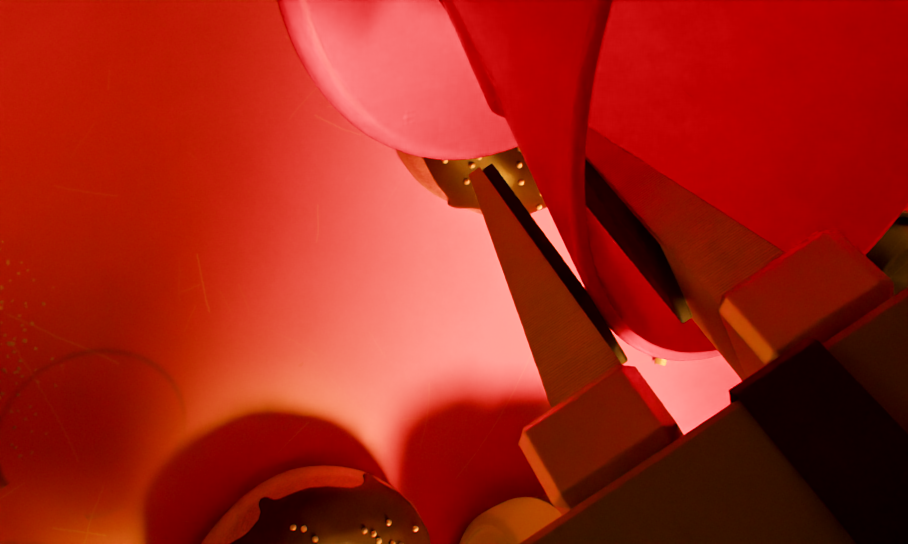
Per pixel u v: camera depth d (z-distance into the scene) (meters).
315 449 0.368
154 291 0.315
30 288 0.293
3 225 0.283
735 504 0.083
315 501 0.334
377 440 0.384
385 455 0.389
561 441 0.105
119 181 0.299
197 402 0.335
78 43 0.281
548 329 0.120
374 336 0.370
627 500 0.088
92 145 0.291
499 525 0.387
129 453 0.326
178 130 0.305
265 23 0.312
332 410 0.368
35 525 0.314
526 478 0.439
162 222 0.310
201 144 0.311
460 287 0.387
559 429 0.106
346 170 0.343
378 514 0.347
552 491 0.103
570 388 0.113
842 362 0.086
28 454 0.306
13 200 0.283
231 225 0.324
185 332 0.325
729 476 0.085
